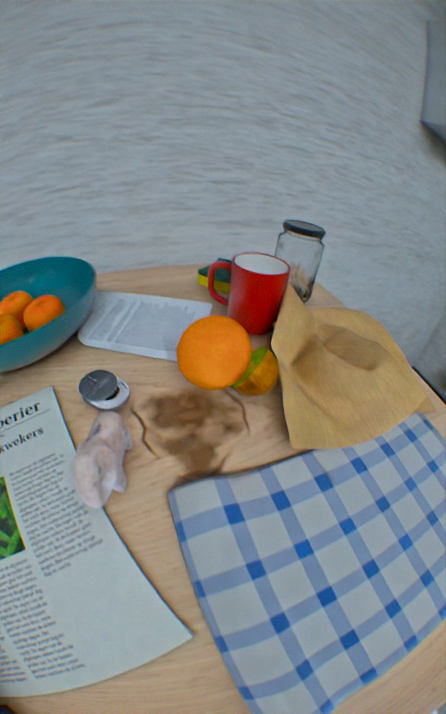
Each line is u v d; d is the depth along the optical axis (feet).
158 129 1.214
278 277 1.055
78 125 1.015
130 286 1.503
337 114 1.396
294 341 1.112
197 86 1.082
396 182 1.934
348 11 0.668
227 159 1.480
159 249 1.752
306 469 0.741
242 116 1.296
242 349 0.842
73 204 1.327
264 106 1.275
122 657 0.296
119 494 0.637
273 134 1.432
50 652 0.243
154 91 1.033
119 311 1.290
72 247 1.501
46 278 1.242
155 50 0.828
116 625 0.360
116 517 0.586
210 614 0.406
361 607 0.419
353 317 1.345
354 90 1.256
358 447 0.810
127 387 0.898
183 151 1.361
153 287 1.514
